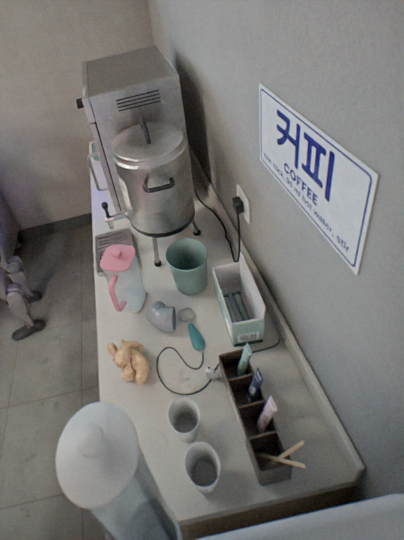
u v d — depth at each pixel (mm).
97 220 1576
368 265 532
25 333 2173
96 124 1314
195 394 922
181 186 1136
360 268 555
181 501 758
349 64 467
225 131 1120
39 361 2034
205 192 1582
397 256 464
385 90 416
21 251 2832
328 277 668
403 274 460
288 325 962
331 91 520
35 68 2241
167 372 982
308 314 806
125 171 1101
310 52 550
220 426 854
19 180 2653
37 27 2117
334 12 472
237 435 833
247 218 1074
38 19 2095
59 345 2090
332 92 519
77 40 2183
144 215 1173
